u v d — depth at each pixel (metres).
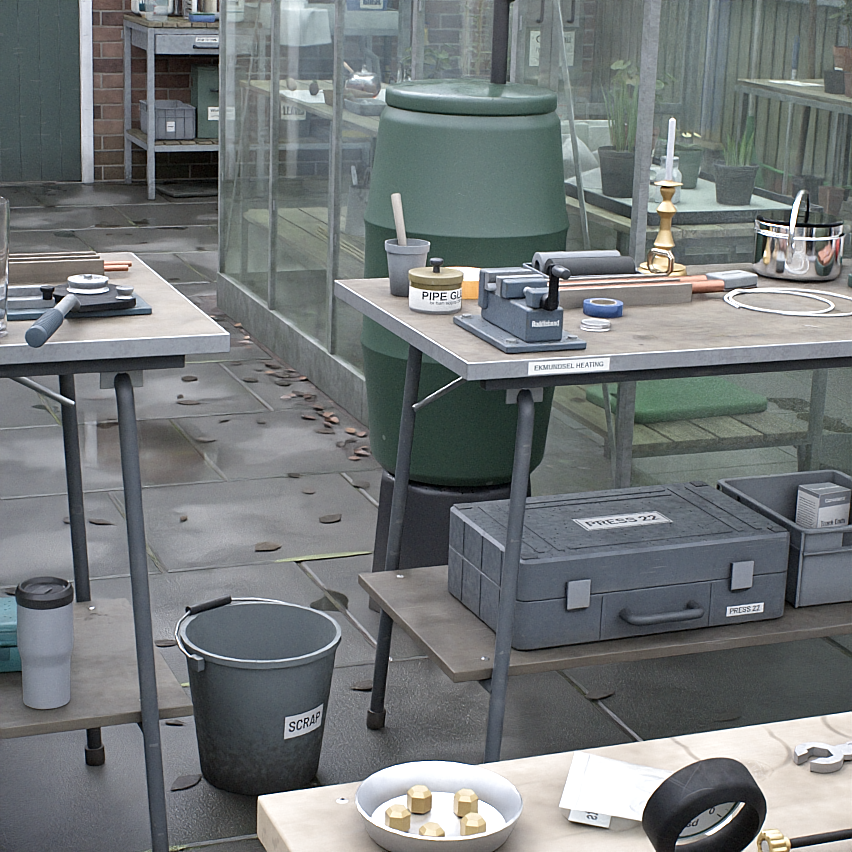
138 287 2.809
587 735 3.405
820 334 2.940
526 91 3.684
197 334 2.530
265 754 3.103
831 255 3.337
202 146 9.008
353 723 3.420
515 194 3.639
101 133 9.418
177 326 2.570
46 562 4.169
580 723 3.453
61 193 9.083
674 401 4.156
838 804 1.268
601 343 2.828
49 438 5.094
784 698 3.592
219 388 5.662
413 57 4.801
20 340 2.461
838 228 3.342
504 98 3.609
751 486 3.443
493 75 3.718
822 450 4.568
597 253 3.266
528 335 2.757
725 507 3.228
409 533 3.859
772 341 2.881
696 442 3.973
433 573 3.309
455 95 3.606
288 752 3.116
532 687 3.603
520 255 3.667
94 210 8.653
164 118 8.984
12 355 2.442
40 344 2.332
